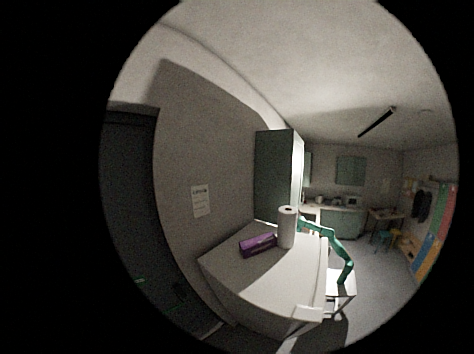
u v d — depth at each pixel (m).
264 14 0.170
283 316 0.141
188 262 0.282
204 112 0.406
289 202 0.742
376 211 2.077
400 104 0.447
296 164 0.884
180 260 0.246
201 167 0.427
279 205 0.770
